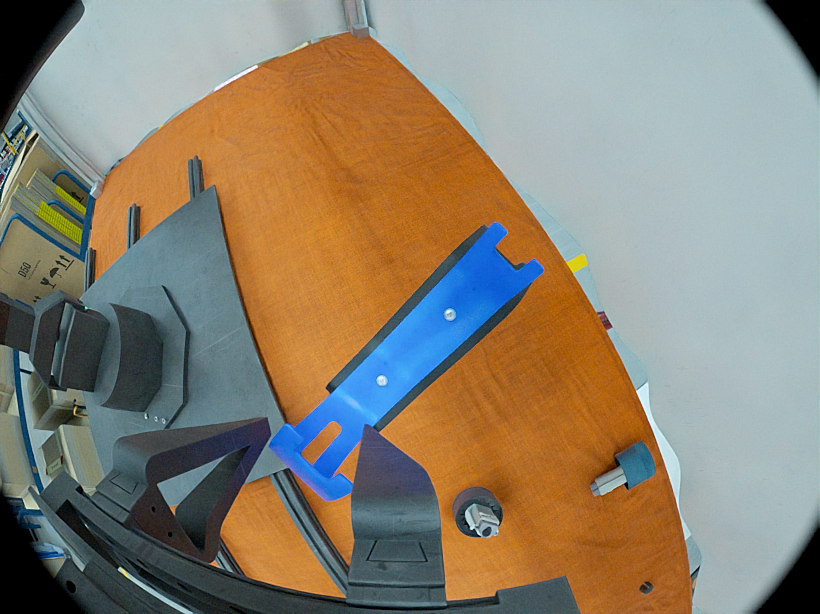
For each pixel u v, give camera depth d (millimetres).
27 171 435
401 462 85
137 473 56
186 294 329
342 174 398
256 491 292
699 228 172
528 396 319
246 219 384
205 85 463
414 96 440
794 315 103
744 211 123
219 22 356
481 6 247
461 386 324
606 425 306
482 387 324
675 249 205
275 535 277
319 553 256
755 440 146
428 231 372
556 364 328
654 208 219
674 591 211
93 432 273
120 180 434
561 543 269
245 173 407
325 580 261
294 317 347
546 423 311
